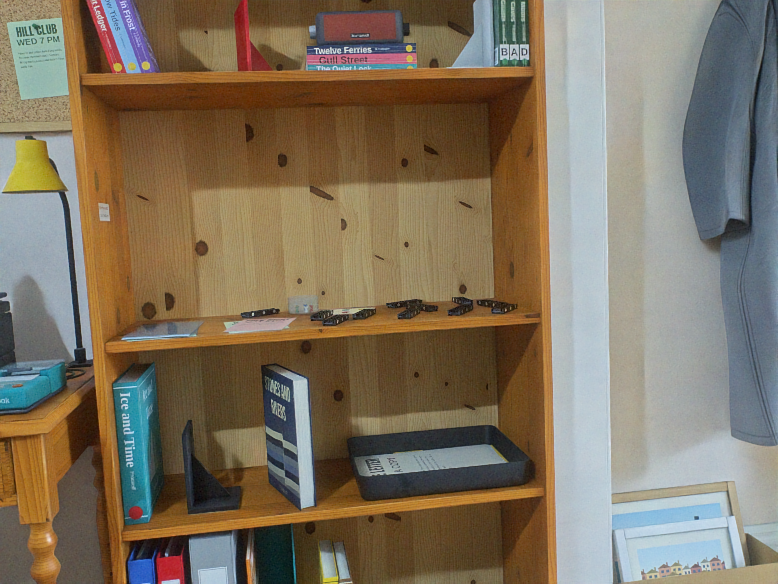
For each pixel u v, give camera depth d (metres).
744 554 1.698
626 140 1.627
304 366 1.535
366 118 1.505
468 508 1.624
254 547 1.461
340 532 1.583
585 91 1.374
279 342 1.522
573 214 1.394
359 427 1.567
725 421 1.734
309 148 1.493
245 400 1.523
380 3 1.486
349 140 1.504
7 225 1.445
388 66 1.277
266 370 1.383
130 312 1.425
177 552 1.396
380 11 1.302
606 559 1.477
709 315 1.700
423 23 1.503
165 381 1.494
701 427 1.726
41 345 1.477
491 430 1.584
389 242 1.537
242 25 1.302
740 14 1.579
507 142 1.431
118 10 1.174
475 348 1.590
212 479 1.338
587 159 1.388
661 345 1.689
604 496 1.463
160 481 1.409
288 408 1.292
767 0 1.527
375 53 1.285
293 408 1.269
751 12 1.558
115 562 1.228
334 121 1.495
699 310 1.695
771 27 1.556
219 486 1.341
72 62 1.141
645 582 1.533
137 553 1.321
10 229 1.446
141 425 1.260
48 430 1.038
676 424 1.715
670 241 1.667
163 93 1.258
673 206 1.660
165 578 1.259
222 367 1.509
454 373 1.588
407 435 1.563
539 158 1.273
